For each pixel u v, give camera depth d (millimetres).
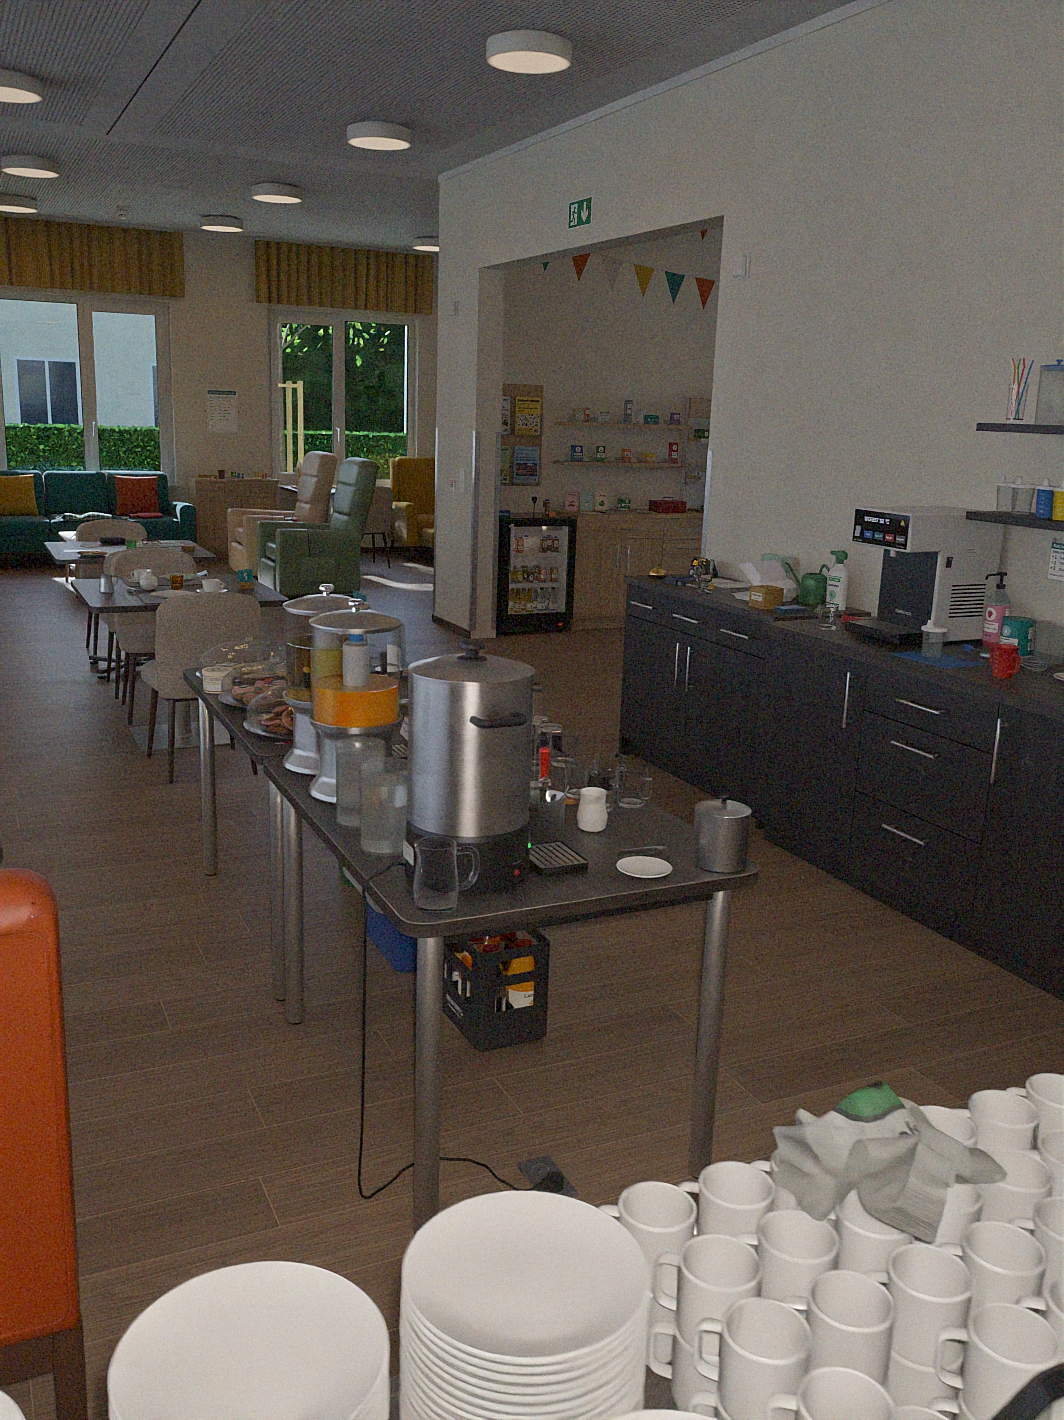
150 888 4289
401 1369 1087
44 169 8801
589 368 9629
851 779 4386
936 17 4561
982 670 3982
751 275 5689
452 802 2329
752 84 5581
